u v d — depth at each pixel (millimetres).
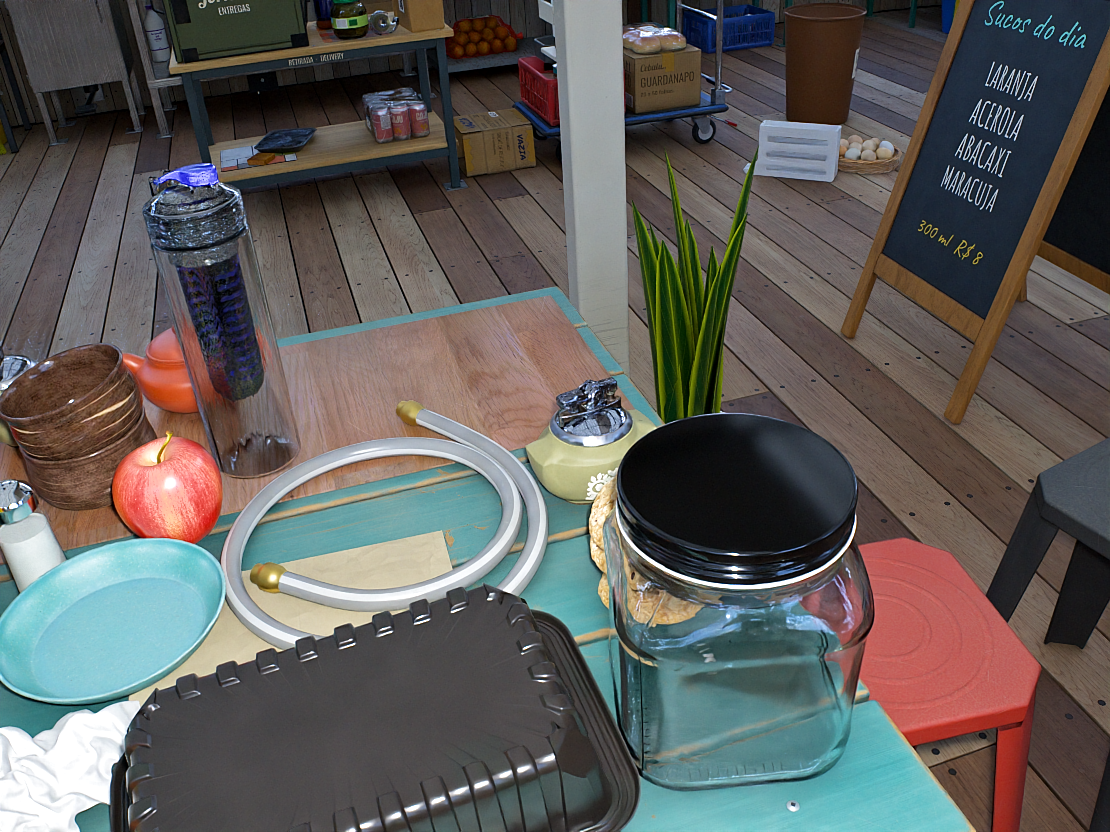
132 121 4627
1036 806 1296
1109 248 2114
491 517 710
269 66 3106
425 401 848
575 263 1791
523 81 3779
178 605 642
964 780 1340
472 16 4867
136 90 4684
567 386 856
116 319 2759
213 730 461
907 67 4644
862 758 517
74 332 2705
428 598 629
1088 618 1487
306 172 3316
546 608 628
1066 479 1172
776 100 4256
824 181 3366
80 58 4227
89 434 698
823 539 425
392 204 3410
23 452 717
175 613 635
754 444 486
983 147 2011
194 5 2961
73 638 621
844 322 2422
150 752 453
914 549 1084
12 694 588
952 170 2094
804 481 458
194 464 668
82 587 656
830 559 437
